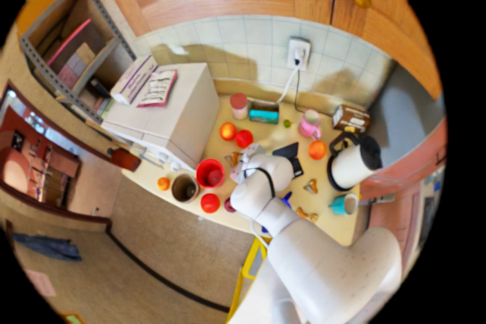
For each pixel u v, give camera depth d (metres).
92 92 1.127
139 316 0.388
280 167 0.276
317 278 0.069
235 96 0.627
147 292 0.735
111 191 1.755
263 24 0.381
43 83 0.504
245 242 1.156
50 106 0.668
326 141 0.532
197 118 0.536
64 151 2.048
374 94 0.352
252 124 0.660
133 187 1.696
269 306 0.279
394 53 0.063
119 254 1.110
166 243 1.295
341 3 0.078
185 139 0.483
